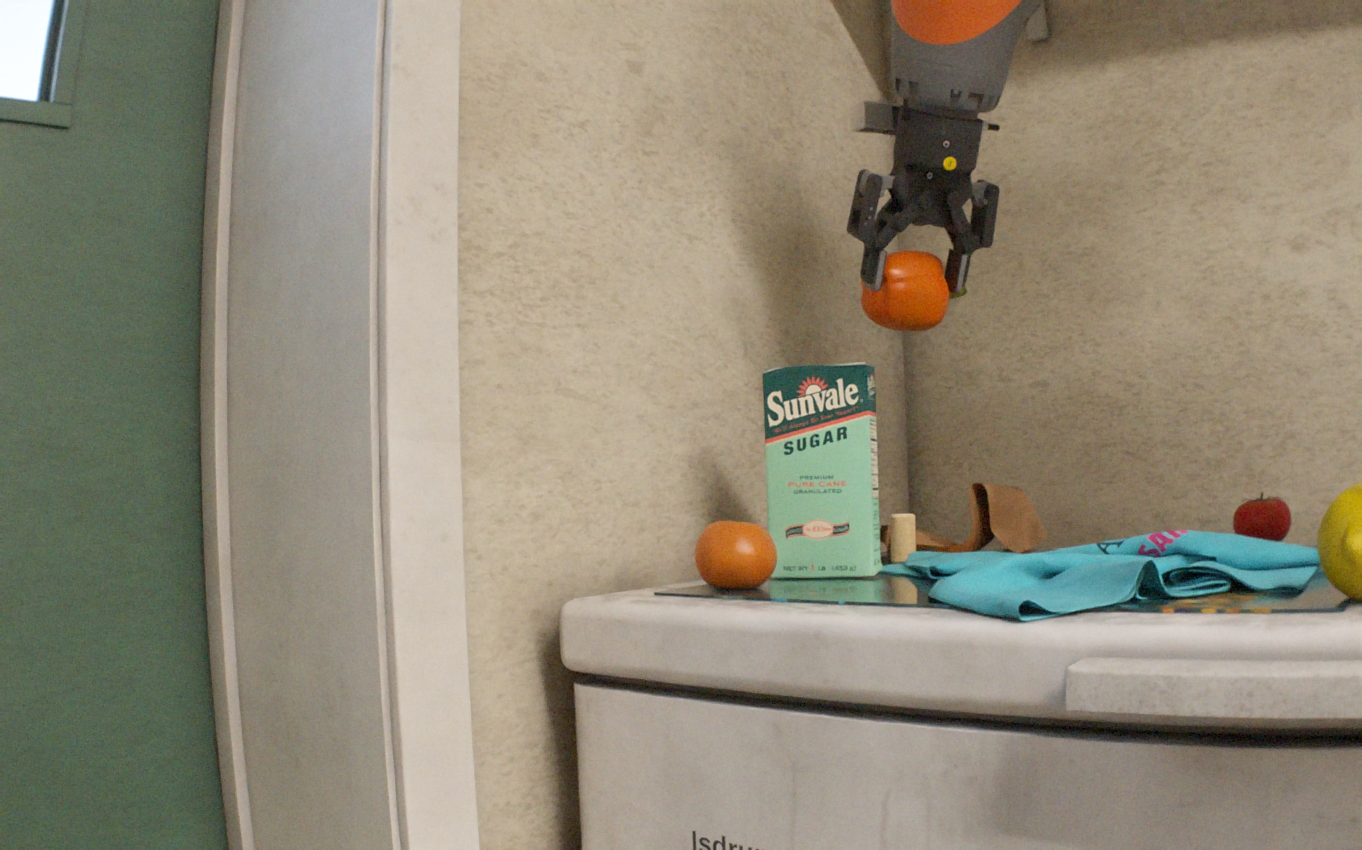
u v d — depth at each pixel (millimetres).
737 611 755
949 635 647
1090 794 589
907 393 1374
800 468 926
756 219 1144
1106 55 1204
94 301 835
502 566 855
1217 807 540
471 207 846
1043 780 608
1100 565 705
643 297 1000
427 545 782
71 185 817
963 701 639
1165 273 1167
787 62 1209
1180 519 1154
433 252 798
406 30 782
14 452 774
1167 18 1153
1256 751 529
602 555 942
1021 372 1278
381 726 757
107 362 844
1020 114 1276
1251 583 661
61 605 798
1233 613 590
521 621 867
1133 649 574
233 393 894
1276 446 1085
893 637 670
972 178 1318
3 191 766
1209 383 1135
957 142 921
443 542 793
